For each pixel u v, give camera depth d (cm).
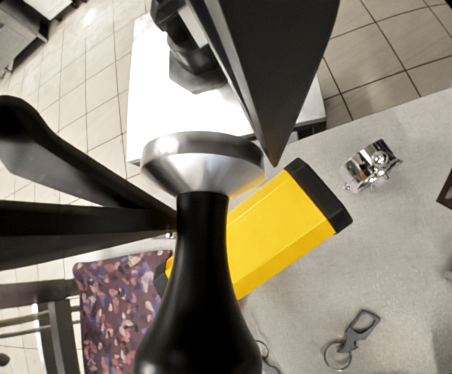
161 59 63.3
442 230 27.9
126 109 153.7
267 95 5.1
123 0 181.1
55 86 191.6
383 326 28.4
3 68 215.2
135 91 64.5
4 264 5.6
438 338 25.6
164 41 64.3
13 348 158.9
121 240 8.2
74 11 208.5
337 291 31.2
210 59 52.2
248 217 18.0
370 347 28.4
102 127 158.9
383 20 105.3
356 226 31.8
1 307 37.2
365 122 33.6
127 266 41.9
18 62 233.7
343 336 29.9
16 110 6.9
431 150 29.9
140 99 63.2
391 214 30.5
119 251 45.0
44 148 7.1
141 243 43.5
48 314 50.2
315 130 50.5
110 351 41.3
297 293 32.9
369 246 30.8
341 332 30.0
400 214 30.1
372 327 28.4
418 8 99.7
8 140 7.1
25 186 182.0
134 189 9.5
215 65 54.1
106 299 43.5
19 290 41.3
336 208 15.9
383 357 27.6
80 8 205.2
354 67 106.9
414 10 100.4
